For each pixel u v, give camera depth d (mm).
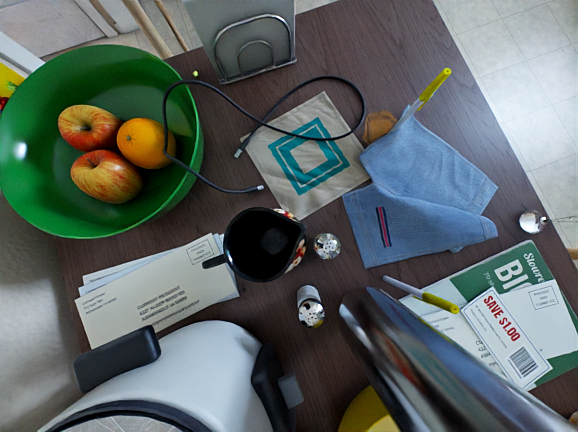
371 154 336
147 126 289
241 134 363
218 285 325
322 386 311
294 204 346
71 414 161
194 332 264
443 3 1252
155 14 1260
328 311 325
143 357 198
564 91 1173
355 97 370
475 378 103
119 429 147
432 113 365
